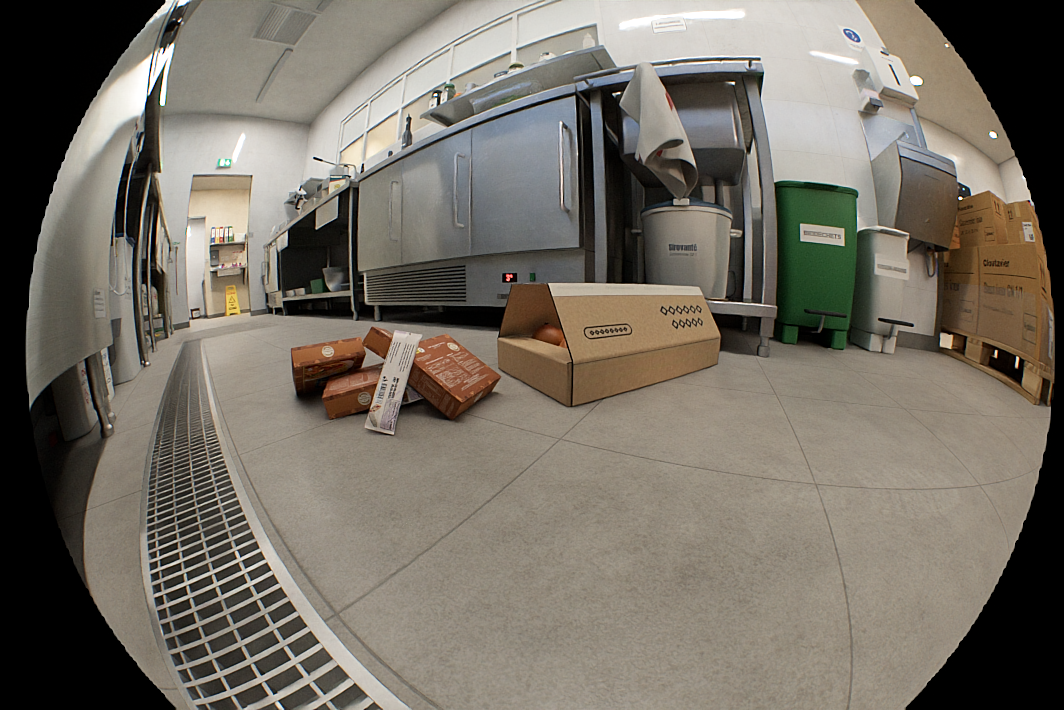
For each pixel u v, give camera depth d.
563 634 0.133
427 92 2.057
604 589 0.165
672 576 0.168
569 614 0.147
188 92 1.173
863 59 0.531
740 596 0.138
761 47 0.880
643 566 0.181
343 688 0.077
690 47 1.078
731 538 0.192
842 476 0.228
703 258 0.907
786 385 0.527
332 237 2.722
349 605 0.135
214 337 1.353
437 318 1.764
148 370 0.582
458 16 1.706
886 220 0.771
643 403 0.484
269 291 2.863
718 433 0.367
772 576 0.145
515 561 0.192
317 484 0.256
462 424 0.418
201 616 0.072
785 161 1.043
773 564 0.155
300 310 3.555
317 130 3.148
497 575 0.179
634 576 0.173
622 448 0.350
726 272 0.961
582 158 0.921
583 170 0.931
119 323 0.381
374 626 0.124
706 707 0.071
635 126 0.851
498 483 0.288
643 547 0.199
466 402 0.438
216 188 3.485
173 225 1.963
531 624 0.140
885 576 0.095
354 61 2.222
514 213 1.049
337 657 0.095
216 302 4.036
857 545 0.138
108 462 0.129
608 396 0.514
